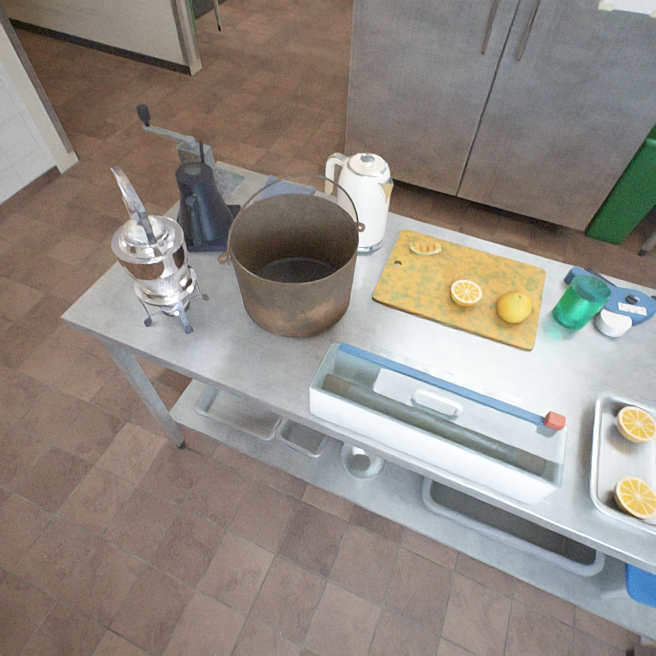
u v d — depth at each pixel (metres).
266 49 3.910
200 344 1.011
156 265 0.851
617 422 0.897
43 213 2.572
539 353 1.027
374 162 1.066
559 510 0.823
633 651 1.413
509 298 1.018
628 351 1.039
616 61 1.786
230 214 1.200
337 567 1.554
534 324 1.062
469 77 2.033
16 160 2.509
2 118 2.369
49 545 1.569
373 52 2.116
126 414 1.863
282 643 1.425
